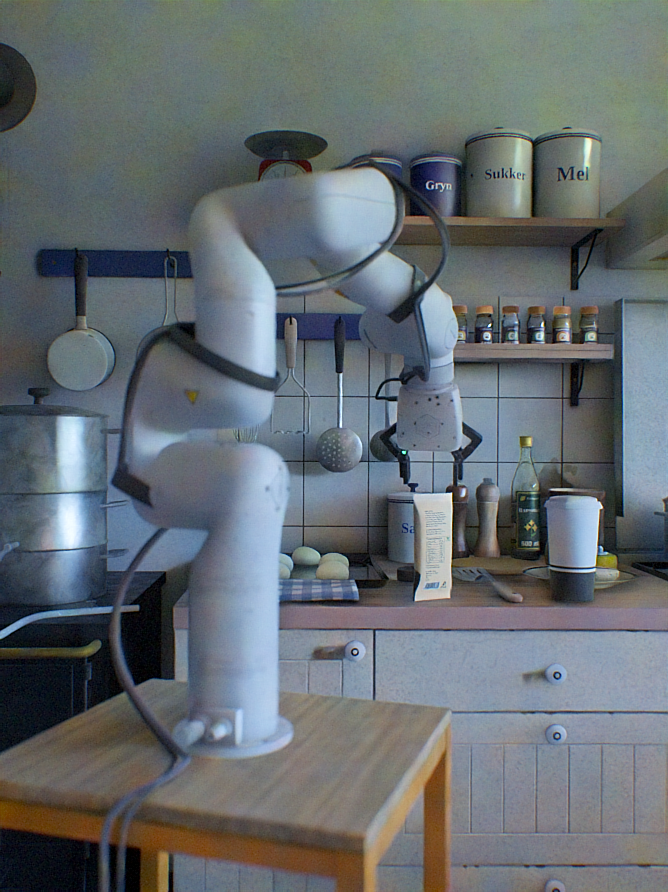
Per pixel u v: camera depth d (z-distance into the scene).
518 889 1.457
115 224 2.080
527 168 1.954
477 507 2.021
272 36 2.084
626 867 1.460
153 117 2.080
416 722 1.017
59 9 2.073
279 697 1.112
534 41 2.097
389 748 0.931
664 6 2.103
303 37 2.086
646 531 2.033
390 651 1.449
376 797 0.804
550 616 1.443
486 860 1.455
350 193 0.958
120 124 2.078
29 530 1.608
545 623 1.443
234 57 2.083
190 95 2.081
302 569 1.830
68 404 2.081
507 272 2.100
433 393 1.361
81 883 1.475
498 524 2.096
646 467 2.037
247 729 0.920
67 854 1.470
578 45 2.100
